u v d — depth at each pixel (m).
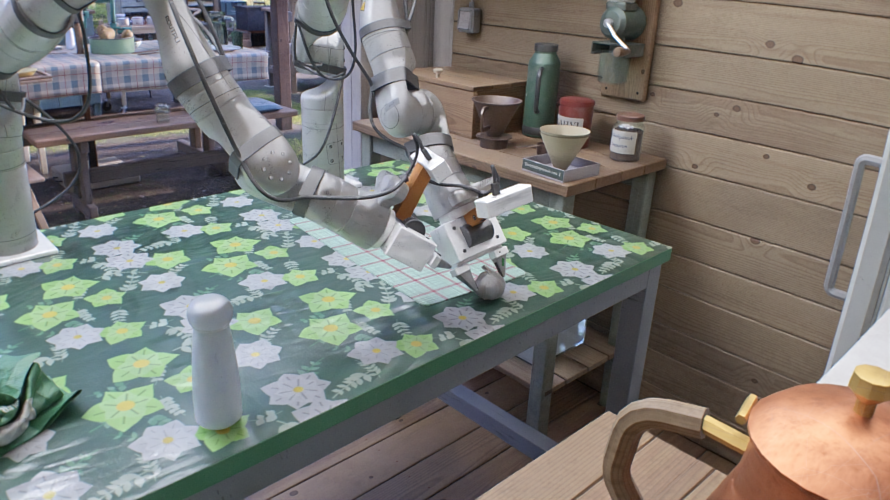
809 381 1.709
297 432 0.755
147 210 1.358
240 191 1.497
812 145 1.585
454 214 1.032
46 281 1.044
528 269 1.173
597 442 0.586
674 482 0.543
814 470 0.306
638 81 1.854
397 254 0.933
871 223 0.994
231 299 1.019
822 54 1.523
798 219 1.646
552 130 1.695
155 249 1.180
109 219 1.303
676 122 1.822
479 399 1.769
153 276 1.080
